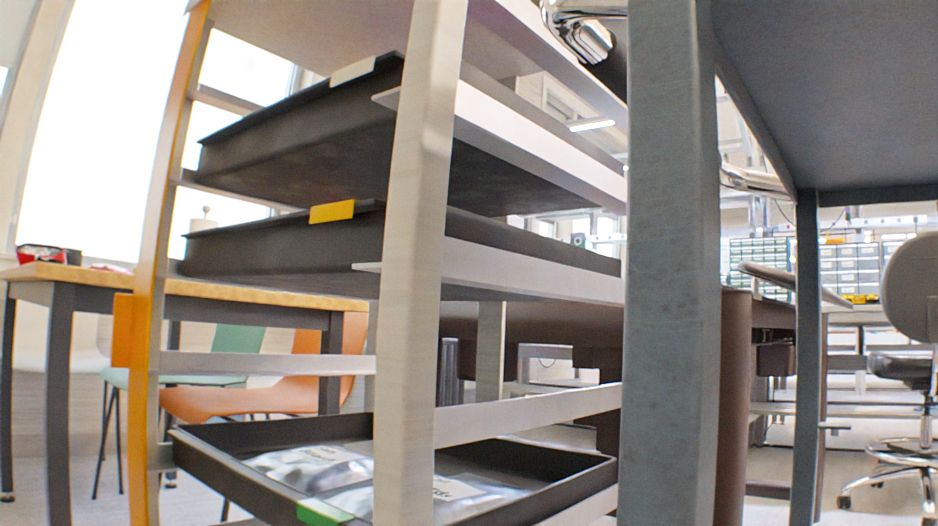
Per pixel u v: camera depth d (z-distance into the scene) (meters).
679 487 0.144
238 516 1.512
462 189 0.543
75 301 0.715
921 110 0.333
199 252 0.494
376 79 0.372
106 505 1.337
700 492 0.146
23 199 1.726
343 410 3.029
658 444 0.150
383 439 0.268
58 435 0.659
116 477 1.605
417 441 0.269
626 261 0.164
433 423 0.280
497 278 0.372
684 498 0.143
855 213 3.070
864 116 0.355
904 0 0.218
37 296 0.823
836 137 0.400
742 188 0.551
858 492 2.054
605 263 0.538
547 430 3.637
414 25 0.305
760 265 0.988
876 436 3.247
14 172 1.602
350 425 0.713
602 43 0.299
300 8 0.552
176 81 0.511
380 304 0.282
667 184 0.160
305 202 0.616
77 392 1.766
